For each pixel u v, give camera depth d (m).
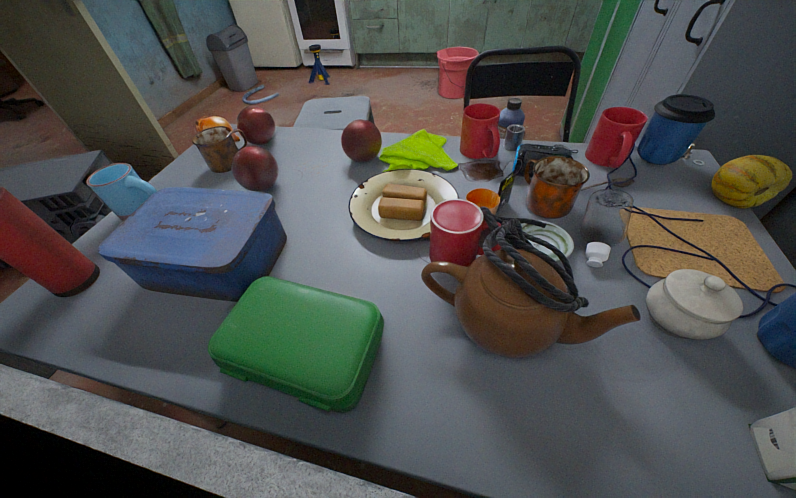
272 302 0.442
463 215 0.497
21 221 0.484
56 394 0.199
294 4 3.004
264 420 0.410
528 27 2.723
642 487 0.336
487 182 0.700
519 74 1.199
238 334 0.413
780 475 0.318
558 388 0.407
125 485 0.164
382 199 0.632
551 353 0.438
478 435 0.380
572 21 2.621
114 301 0.561
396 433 0.388
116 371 0.472
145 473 0.166
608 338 0.445
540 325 0.356
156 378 0.460
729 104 0.896
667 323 0.417
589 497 0.334
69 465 0.172
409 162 0.754
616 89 1.346
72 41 1.615
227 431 1.098
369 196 0.677
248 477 0.162
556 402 0.397
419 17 2.869
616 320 0.355
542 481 0.346
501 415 0.392
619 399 0.393
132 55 2.453
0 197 0.461
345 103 1.269
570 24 2.638
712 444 0.355
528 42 2.799
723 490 0.329
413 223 0.626
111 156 2.236
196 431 0.179
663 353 0.426
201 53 3.040
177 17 2.742
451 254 0.505
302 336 0.403
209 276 0.488
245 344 0.402
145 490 0.161
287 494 0.156
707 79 0.868
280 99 2.976
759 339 0.416
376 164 0.783
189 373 0.461
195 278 0.500
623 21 1.373
